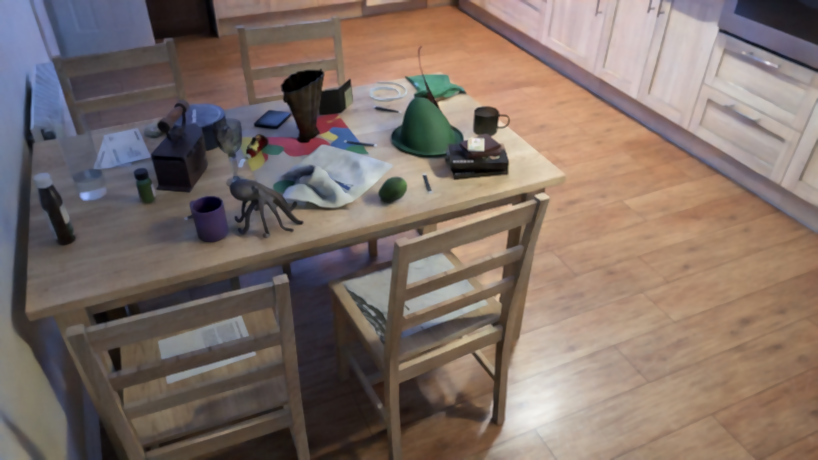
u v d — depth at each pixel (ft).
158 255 5.268
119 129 7.019
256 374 4.799
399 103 7.614
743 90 10.047
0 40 7.204
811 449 6.654
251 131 6.993
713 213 10.095
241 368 5.567
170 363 4.337
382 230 6.024
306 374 7.392
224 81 13.970
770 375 7.449
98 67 7.461
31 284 4.966
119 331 3.950
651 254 9.245
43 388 5.205
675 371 7.483
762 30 9.407
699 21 10.527
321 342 7.797
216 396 5.322
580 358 7.631
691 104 11.066
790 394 7.229
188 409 5.214
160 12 15.579
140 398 5.298
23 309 5.227
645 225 9.817
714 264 9.076
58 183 6.130
